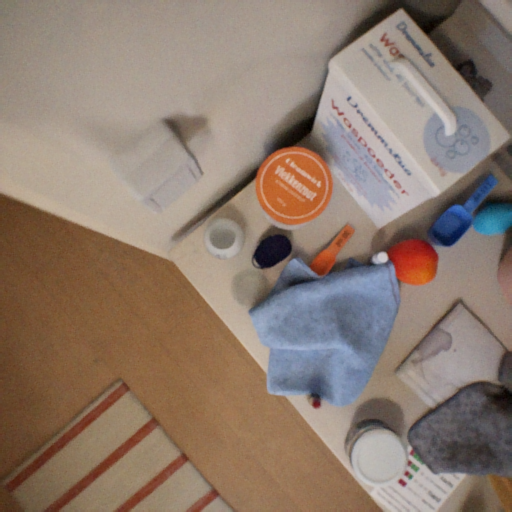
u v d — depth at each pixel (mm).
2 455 1594
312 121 825
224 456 1587
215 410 1601
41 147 324
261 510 1570
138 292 1639
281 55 171
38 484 1580
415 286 755
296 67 550
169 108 160
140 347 1622
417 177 512
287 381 728
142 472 1581
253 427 1594
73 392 1611
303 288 717
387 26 511
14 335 1630
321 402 690
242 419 1597
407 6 653
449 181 495
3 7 83
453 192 767
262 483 1578
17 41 90
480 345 735
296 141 865
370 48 509
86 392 1611
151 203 437
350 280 711
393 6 610
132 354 1620
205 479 1576
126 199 514
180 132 470
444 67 506
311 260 760
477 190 733
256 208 769
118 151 165
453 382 733
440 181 495
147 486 1576
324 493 1572
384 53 508
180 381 1611
